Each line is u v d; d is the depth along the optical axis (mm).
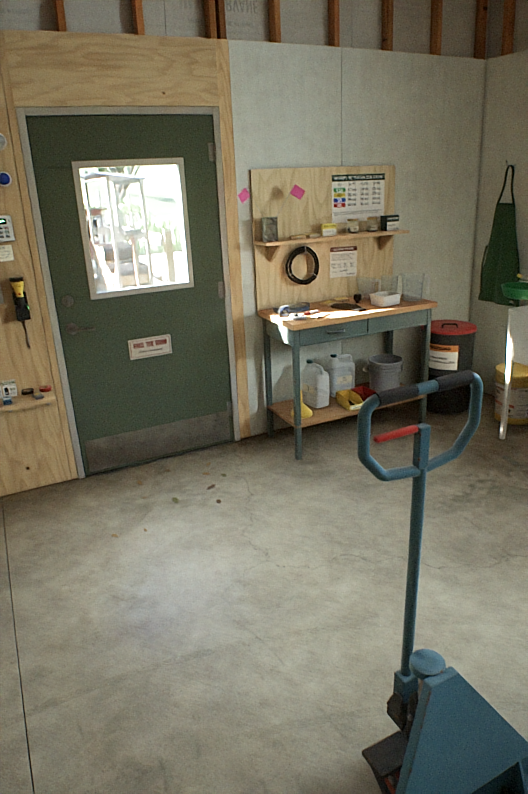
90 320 3242
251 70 3210
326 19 3396
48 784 1664
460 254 4304
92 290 3192
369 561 2622
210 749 1762
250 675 2035
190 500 3206
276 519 2988
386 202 3851
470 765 1402
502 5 3767
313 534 2845
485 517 2910
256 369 3819
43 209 2959
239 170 3358
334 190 3651
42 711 1915
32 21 2748
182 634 2240
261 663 2085
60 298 3133
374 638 2175
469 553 2638
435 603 2338
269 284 3650
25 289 3020
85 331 3248
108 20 2894
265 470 3502
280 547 2756
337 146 3589
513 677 1962
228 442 3896
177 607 2388
